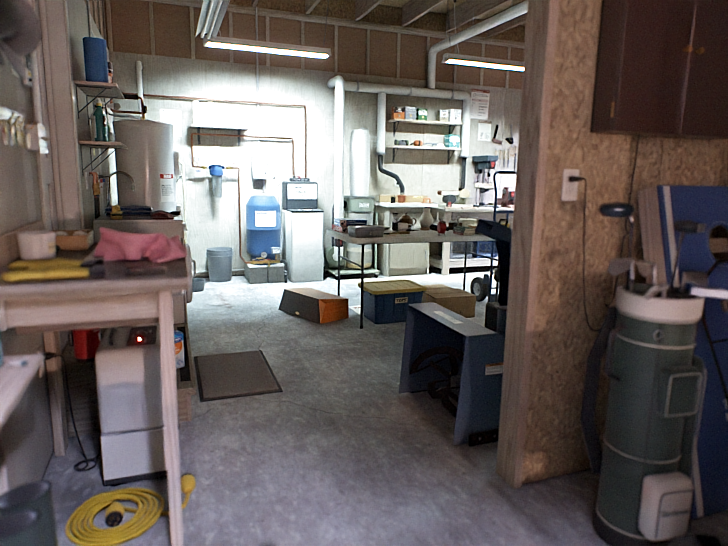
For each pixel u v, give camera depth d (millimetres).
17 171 1932
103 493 1964
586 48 1855
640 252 2114
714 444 1950
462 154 6984
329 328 4236
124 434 2013
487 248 7203
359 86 6305
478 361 2365
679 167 2110
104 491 2022
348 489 2067
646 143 2027
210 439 2433
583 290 1952
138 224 3490
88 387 2417
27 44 1630
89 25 3967
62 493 2005
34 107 2154
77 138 3194
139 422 2025
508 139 7267
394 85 6498
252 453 2319
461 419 2387
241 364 3364
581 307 2054
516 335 2026
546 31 1792
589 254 2022
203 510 1921
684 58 1869
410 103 6706
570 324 2049
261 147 6145
